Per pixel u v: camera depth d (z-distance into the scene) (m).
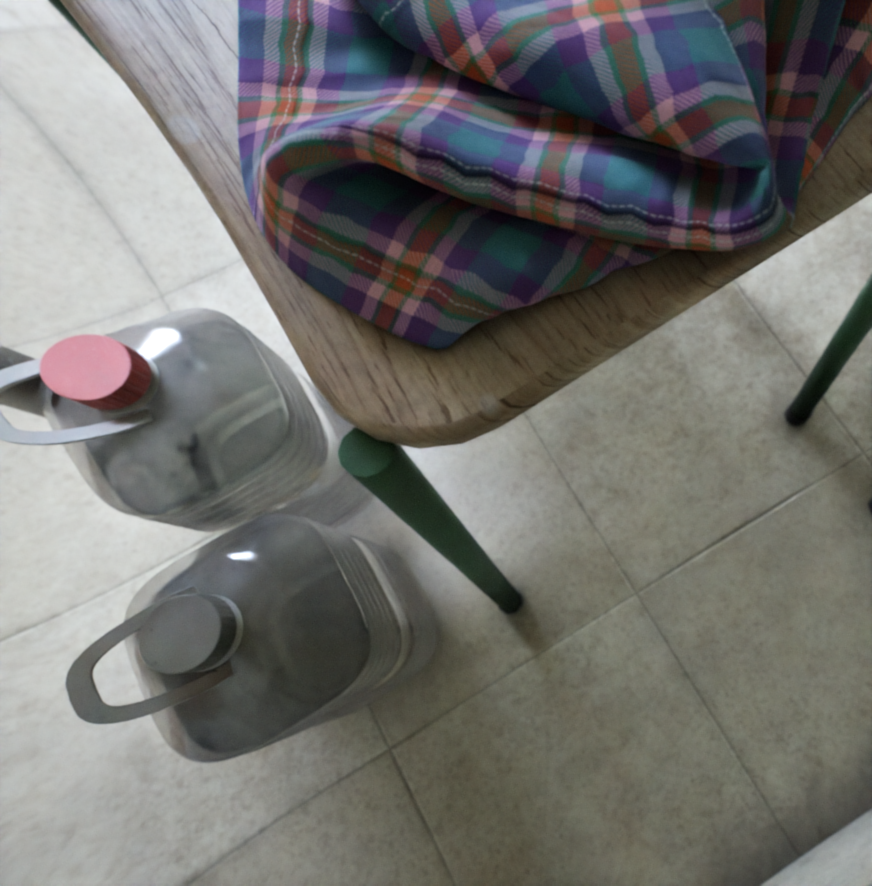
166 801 0.618
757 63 0.213
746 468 0.675
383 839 0.602
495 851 0.596
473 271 0.209
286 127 0.234
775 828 0.594
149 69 0.250
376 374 0.221
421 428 0.216
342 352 0.223
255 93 0.246
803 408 0.641
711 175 0.217
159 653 0.362
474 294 0.209
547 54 0.212
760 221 0.196
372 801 0.610
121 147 0.786
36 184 0.774
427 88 0.236
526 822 0.601
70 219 0.766
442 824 0.603
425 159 0.203
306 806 0.611
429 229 0.214
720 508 0.665
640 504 0.669
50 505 0.689
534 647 0.638
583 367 0.224
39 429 0.709
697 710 0.620
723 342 0.709
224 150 0.243
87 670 0.374
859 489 0.666
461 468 0.685
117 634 0.384
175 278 0.749
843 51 0.235
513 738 0.619
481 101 0.234
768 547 0.654
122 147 0.786
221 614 0.370
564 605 0.647
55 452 0.702
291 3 0.253
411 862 0.597
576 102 0.217
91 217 0.767
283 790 0.615
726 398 0.694
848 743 0.609
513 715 0.624
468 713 0.626
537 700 0.626
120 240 0.760
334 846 0.602
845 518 0.659
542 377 0.219
